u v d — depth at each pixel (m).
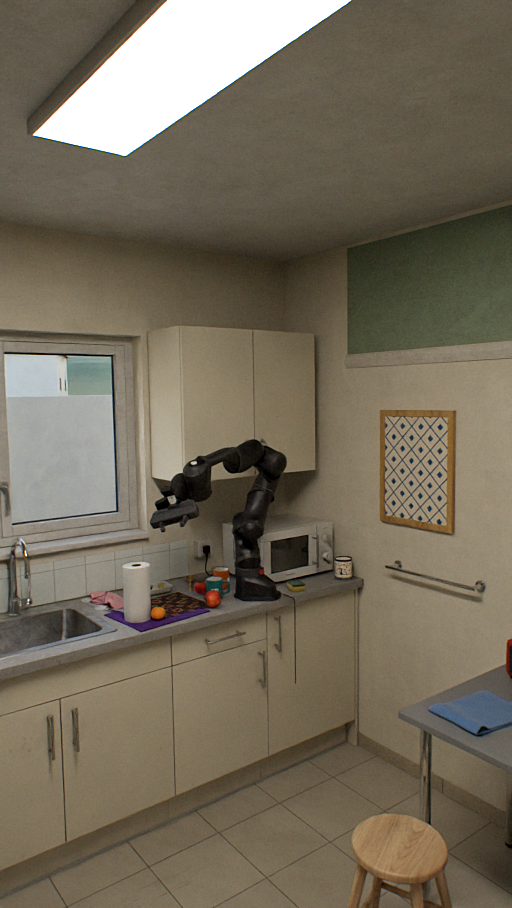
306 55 1.456
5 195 2.416
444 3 1.269
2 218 2.719
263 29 1.278
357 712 3.430
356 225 2.915
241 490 3.608
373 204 2.599
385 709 3.285
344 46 1.421
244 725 2.985
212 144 1.960
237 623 2.923
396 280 3.042
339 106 1.715
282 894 2.427
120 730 2.611
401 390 3.063
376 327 3.160
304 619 3.163
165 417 3.110
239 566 3.027
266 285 3.618
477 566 2.796
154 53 1.361
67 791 2.494
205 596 2.897
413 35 1.381
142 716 2.666
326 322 3.436
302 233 3.044
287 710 3.136
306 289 3.543
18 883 2.471
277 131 1.871
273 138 1.921
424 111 1.753
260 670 3.020
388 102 1.696
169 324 3.276
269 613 3.030
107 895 2.436
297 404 3.374
